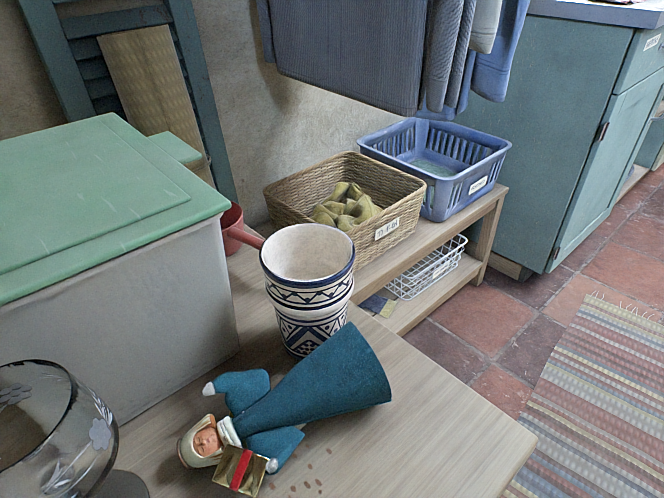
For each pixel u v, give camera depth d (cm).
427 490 31.7
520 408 119.6
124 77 69.8
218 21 89.8
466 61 79.7
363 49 71.2
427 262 150.0
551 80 118.8
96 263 26.6
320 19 75.7
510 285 158.0
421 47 63.3
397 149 143.2
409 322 129.4
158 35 69.4
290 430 33.5
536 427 114.8
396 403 37.3
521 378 127.5
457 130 136.8
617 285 156.6
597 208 156.4
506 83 76.7
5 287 24.4
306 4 76.1
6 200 31.4
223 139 96.5
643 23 98.0
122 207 30.2
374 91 73.1
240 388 34.3
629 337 137.5
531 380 126.5
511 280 160.1
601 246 174.9
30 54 71.3
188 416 36.9
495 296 153.9
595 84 111.4
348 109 127.4
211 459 31.6
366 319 45.0
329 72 79.5
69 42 72.6
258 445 32.8
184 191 32.3
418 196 107.2
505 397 122.4
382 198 122.1
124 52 67.6
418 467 33.1
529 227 144.0
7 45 68.8
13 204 30.9
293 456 33.9
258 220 122.9
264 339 43.3
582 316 145.1
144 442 35.2
